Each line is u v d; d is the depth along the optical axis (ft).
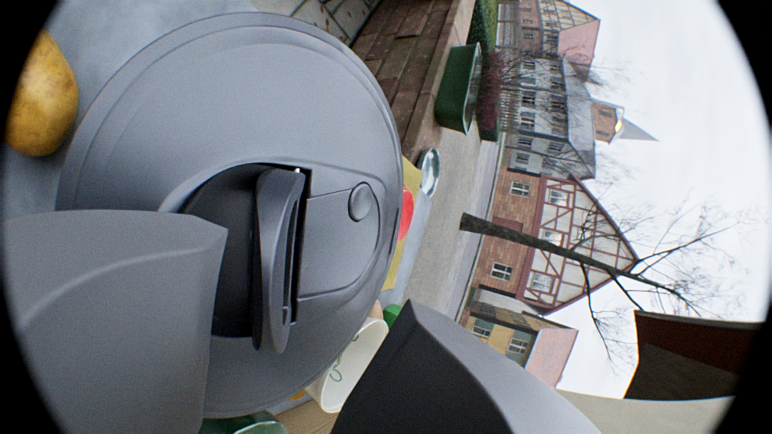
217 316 0.314
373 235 0.618
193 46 0.175
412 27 3.689
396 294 2.108
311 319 0.461
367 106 0.498
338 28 3.893
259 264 0.218
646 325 7.900
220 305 0.319
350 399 0.222
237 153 0.269
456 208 16.151
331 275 0.493
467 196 18.961
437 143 3.473
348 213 0.501
